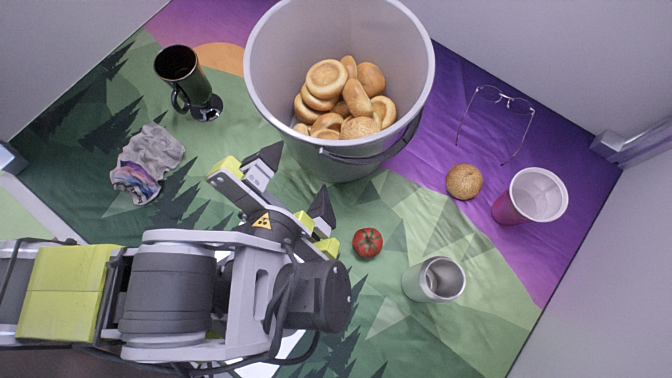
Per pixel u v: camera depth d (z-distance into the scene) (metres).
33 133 0.728
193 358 0.203
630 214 0.577
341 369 0.592
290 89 0.666
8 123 0.703
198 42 0.795
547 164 0.702
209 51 0.788
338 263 0.275
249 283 0.239
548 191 0.590
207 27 0.808
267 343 0.245
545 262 0.644
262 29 0.513
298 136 0.453
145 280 0.212
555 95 0.706
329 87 0.585
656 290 0.425
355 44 0.624
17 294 0.260
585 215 0.670
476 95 0.750
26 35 0.638
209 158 0.709
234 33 0.802
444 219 0.669
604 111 0.664
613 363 0.411
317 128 0.612
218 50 0.788
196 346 0.221
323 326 0.250
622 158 0.676
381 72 0.639
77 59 0.738
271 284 0.264
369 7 0.547
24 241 0.265
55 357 1.377
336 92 0.590
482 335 0.607
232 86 0.760
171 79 0.649
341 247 0.654
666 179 0.553
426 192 0.686
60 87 0.744
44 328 0.238
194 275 0.222
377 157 0.500
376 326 0.612
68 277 0.245
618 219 0.599
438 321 0.614
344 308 0.277
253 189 0.334
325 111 0.655
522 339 0.605
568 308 0.560
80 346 0.283
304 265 0.274
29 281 0.258
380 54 0.617
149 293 0.209
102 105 0.747
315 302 0.241
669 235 0.466
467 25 0.707
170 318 0.208
